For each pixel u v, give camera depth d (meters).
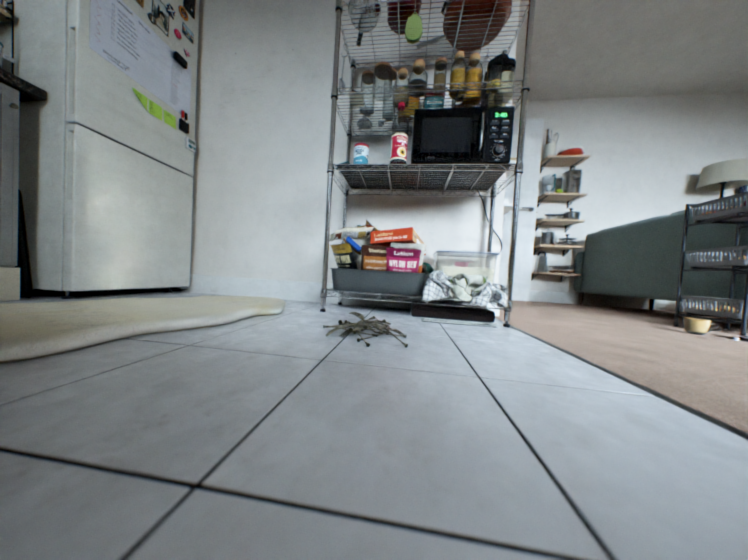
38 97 1.063
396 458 0.268
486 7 1.161
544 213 2.903
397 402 0.387
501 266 2.805
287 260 1.634
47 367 0.436
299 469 0.245
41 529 0.179
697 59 2.278
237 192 1.670
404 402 0.388
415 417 0.348
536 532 0.197
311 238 1.608
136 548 0.171
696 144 2.685
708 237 1.574
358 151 1.186
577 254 2.768
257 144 1.643
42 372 0.417
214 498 0.210
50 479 0.219
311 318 1.032
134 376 0.421
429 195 1.467
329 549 0.176
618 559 0.181
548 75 2.539
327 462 0.256
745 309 1.169
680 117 2.699
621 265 2.194
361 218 1.561
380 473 0.246
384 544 0.182
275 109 1.620
